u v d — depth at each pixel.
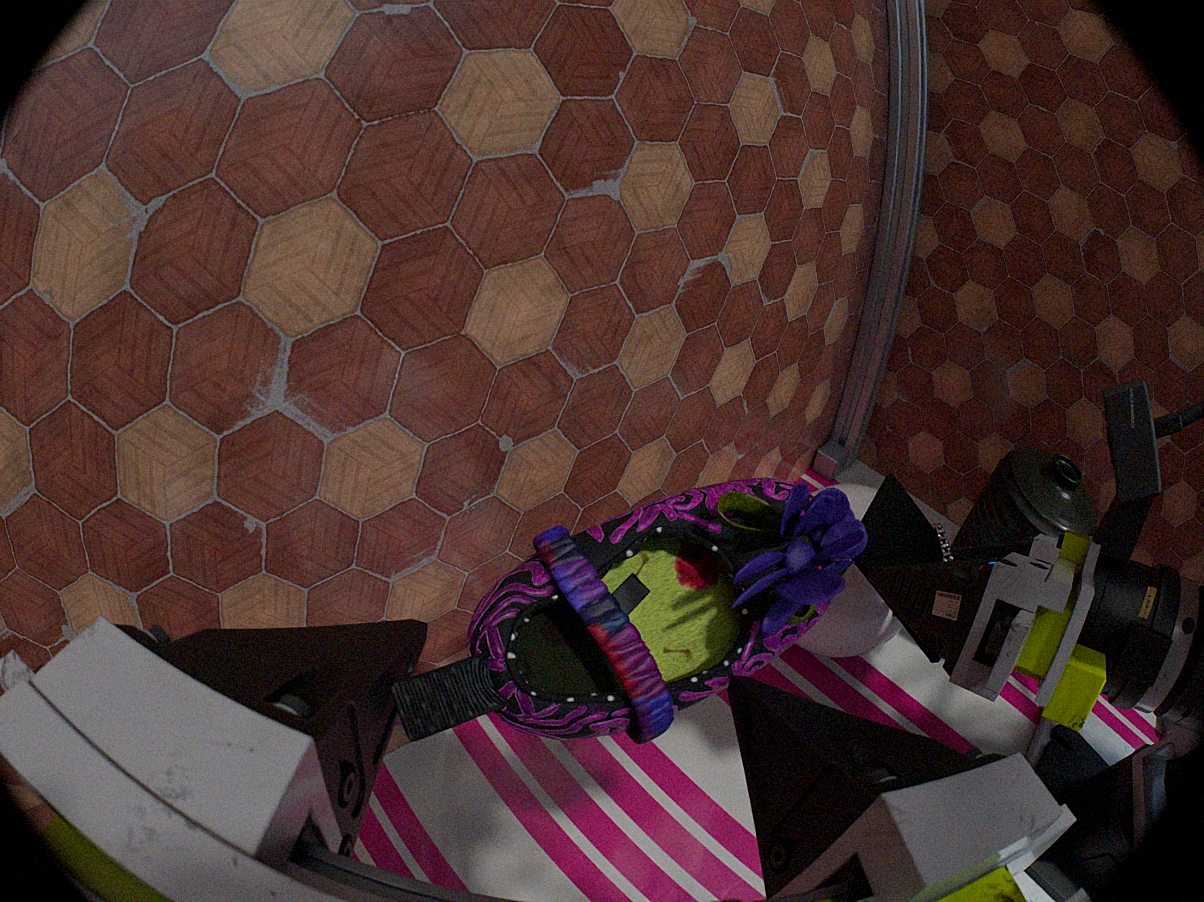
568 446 0.244
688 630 0.131
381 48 0.101
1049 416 0.294
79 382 0.085
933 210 0.319
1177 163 0.091
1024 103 0.186
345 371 0.154
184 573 0.139
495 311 0.181
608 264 0.203
